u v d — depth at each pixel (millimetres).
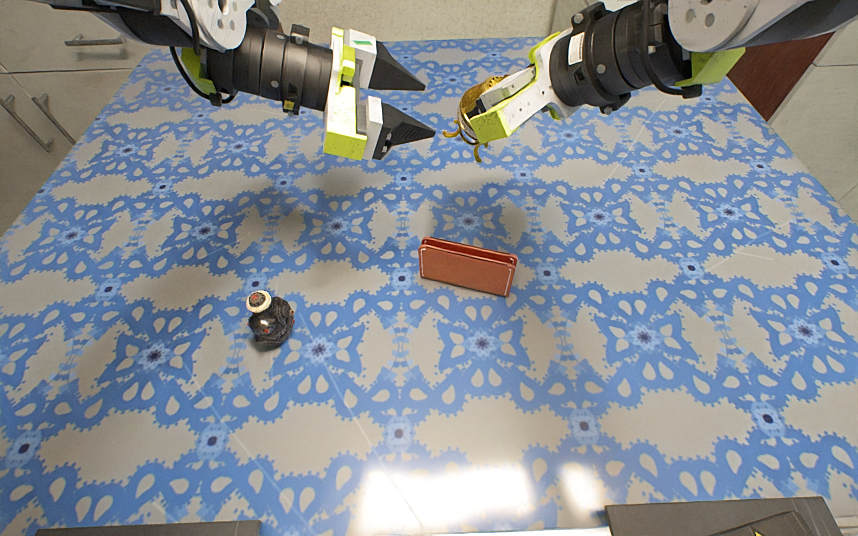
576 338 459
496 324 471
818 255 524
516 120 305
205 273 520
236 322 477
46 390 432
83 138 694
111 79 978
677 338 457
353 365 444
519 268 518
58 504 368
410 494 369
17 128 1073
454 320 475
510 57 837
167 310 488
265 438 400
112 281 515
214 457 390
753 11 181
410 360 446
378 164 642
